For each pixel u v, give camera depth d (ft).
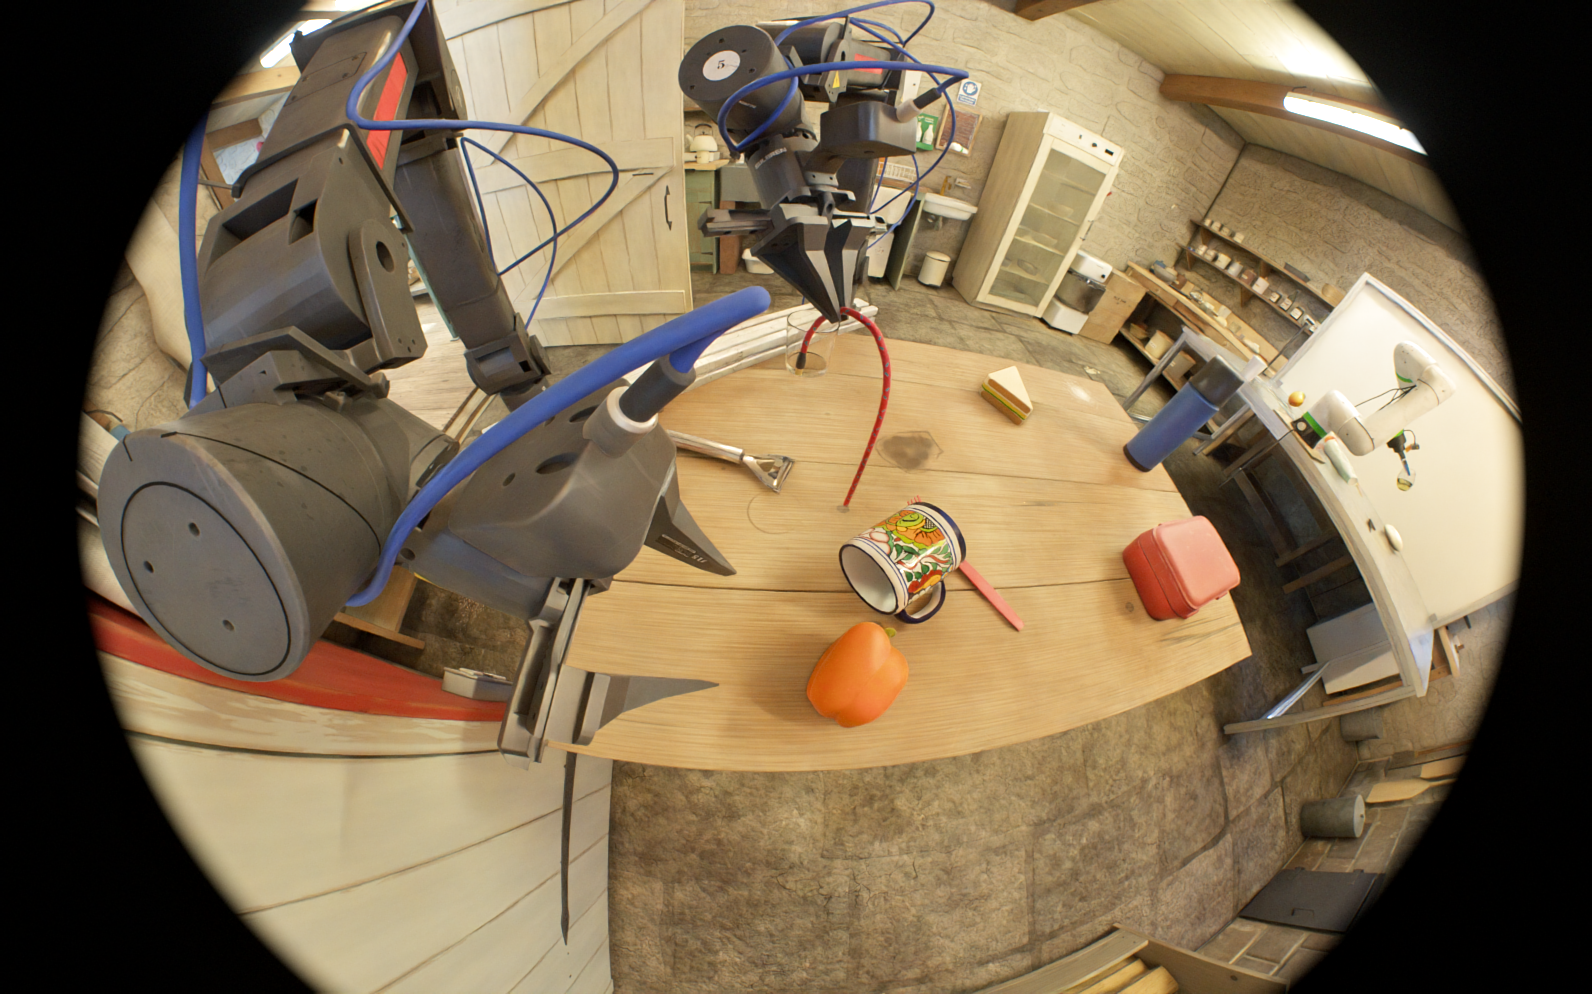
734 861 2.071
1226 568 1.101
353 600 0.209
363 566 0.182
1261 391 2.961
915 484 1.487
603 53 1.969
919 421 1.733
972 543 1.341
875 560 0.961
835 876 2.042
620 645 0.988
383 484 0.216
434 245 0.553
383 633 2.134
